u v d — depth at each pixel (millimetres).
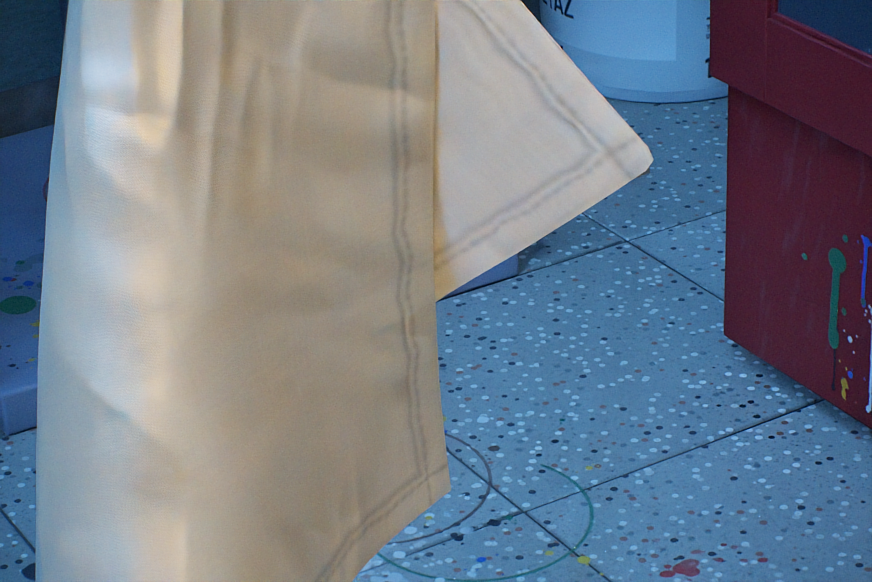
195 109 395
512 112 435
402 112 433
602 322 2019
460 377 1942
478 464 1818
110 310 399
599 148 435
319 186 425
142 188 394
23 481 1815
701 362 1950
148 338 400
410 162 440
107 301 399
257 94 407
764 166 1827
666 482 1785
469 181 447
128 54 388
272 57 408
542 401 1901
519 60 429
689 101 2444
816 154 1764
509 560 1697
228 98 401
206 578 411
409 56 428
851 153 1726
